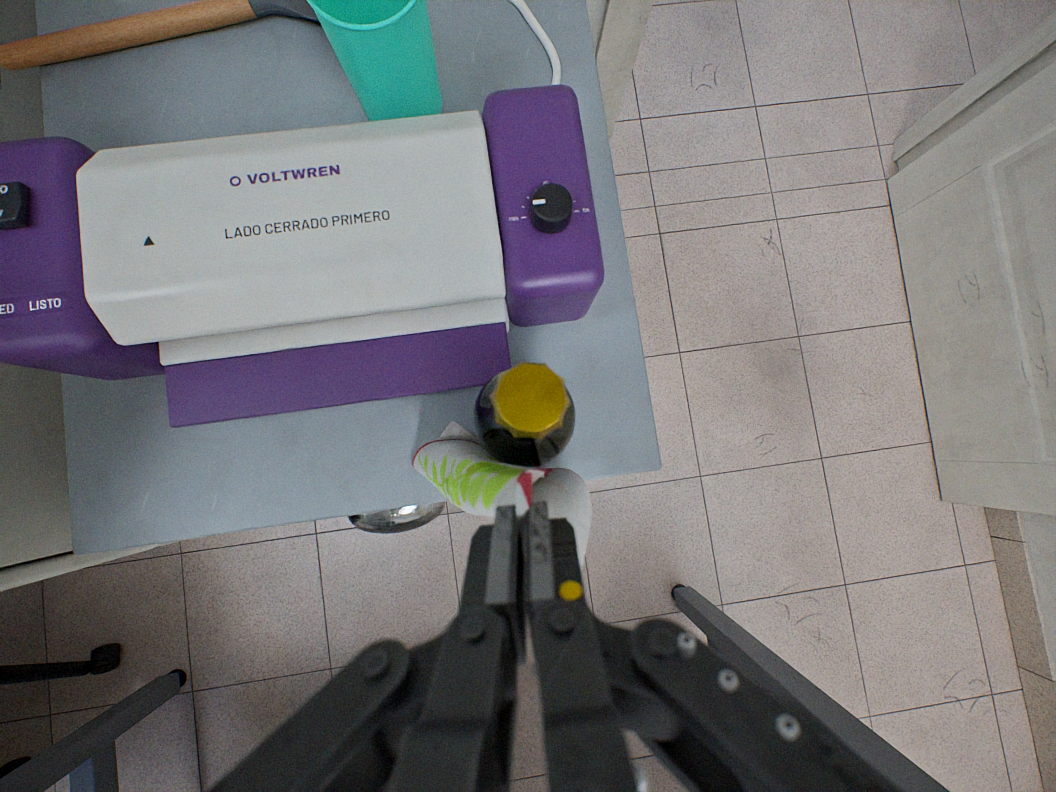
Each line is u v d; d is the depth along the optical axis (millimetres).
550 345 335
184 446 319
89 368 270
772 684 629
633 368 336
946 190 982
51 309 236
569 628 78
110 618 984
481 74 349
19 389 354
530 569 96
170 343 285
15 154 242
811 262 1109
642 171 1110
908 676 1041
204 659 985
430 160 251
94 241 240
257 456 321
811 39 1155
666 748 76
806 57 1150
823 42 1155
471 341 292
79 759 737
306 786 62
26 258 238
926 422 1089
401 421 326
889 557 1060
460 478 185
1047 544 964
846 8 1165
